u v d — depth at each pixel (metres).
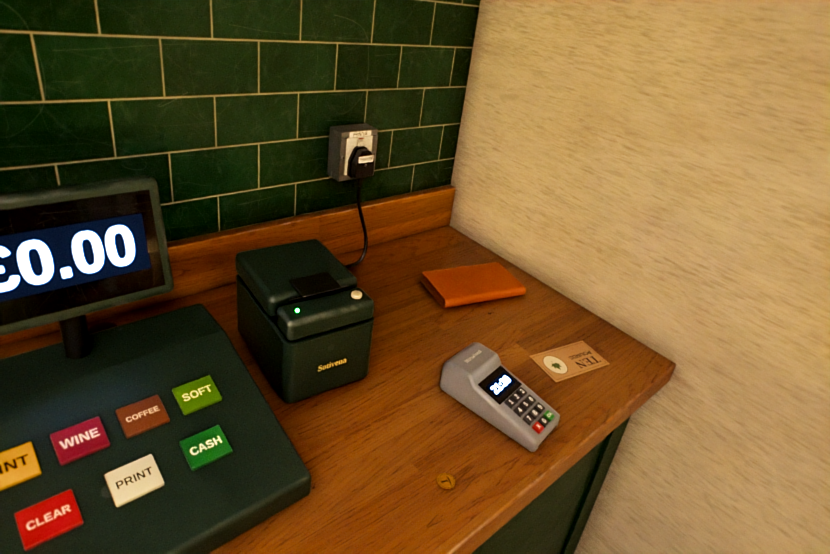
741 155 0.827
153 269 0.639
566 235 1.093
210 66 0.807
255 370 0.795
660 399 1.018
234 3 0.792
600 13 0.939
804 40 0.739
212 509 0.557
